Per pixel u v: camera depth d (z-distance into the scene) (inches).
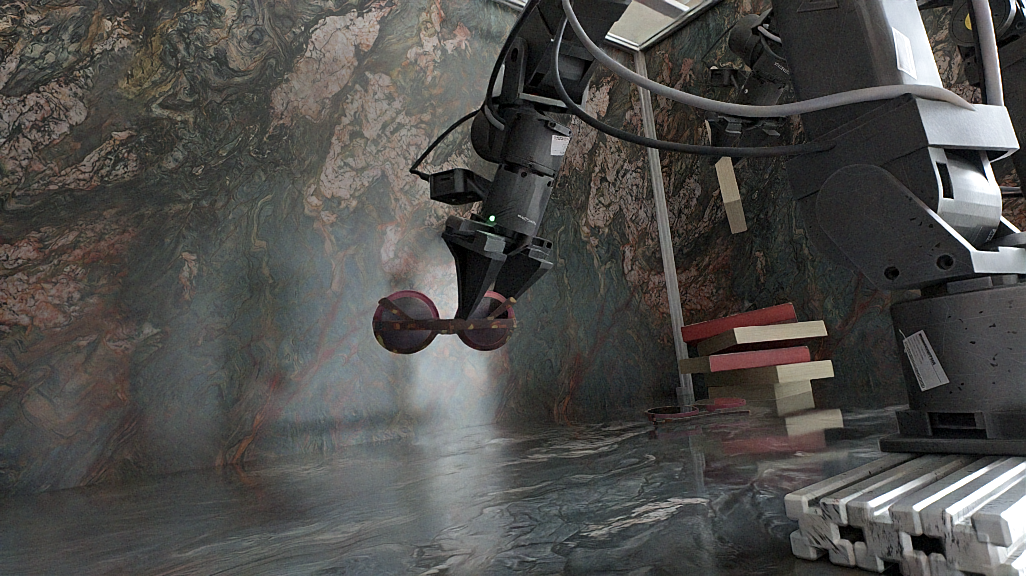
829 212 10.45
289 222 34.35
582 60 20.44
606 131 12.66
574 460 18.29
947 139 9.54
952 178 9.61
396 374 36.62
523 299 43.87
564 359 45.21
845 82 10.76
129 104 30.47
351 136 37.81
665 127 55.65
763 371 34.84
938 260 9.01
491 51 46.60
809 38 11.36
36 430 25.88
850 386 40.09
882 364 40.22
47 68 28.61
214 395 30.33
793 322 36.84
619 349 49.08
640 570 7.62
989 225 10.39
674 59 54.88
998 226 10.65
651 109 56.87
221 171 32.59
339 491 16.94
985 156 10.60
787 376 33.96
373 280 36.87
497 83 46.35
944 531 6.14
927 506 6.36
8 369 25.70
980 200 10.06
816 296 43.92
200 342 30.40
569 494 13.05
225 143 33.00
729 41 35.75
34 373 26.20
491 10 47.44
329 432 33.49
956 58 36.96
